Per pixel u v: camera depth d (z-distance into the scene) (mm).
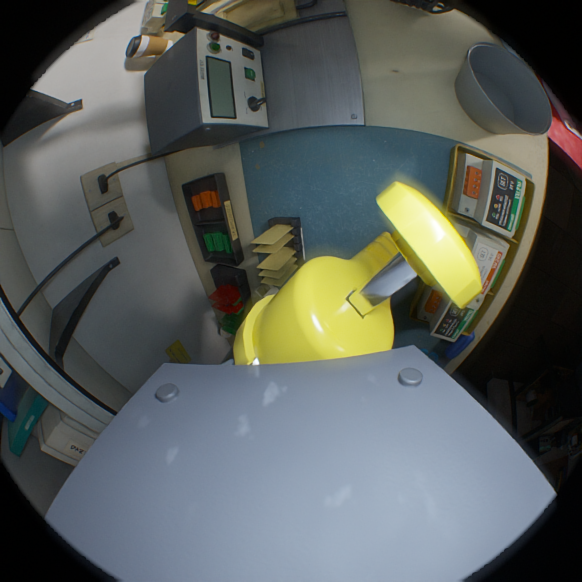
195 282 563
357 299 66
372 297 62
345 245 288
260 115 182
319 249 315
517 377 873
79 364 183
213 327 681
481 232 143
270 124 202
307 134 204
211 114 126
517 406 675
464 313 184
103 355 312
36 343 66
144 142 269
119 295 344
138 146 261
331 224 277
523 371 812
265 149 242
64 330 134
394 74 97
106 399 195
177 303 516
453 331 207
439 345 299
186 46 53
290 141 220
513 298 711
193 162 312
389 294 58
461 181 131
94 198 210
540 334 598
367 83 122
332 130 187
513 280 158
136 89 158
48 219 137
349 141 188
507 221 99
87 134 133
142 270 391
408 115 130
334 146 201
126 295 362
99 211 231
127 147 238
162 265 442
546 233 358
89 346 275
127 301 367
